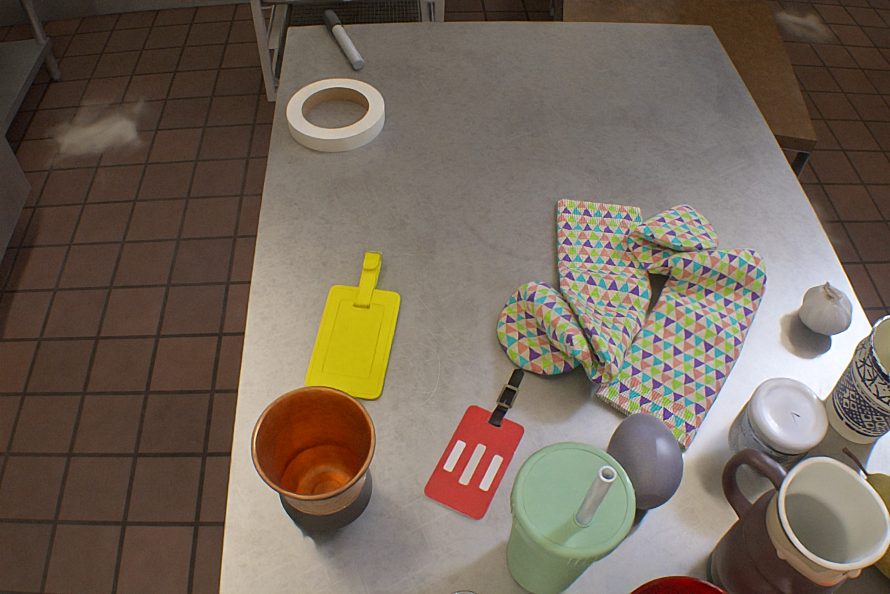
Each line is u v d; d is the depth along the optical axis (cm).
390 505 53.8
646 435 51.1
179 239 190.9
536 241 70.3
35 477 147.7
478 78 86.8
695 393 58.9
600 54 90.6
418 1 228.4
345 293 65.3
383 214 72.4
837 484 42.4
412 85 85.8
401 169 76.5
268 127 219.7
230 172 207.1
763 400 52.5
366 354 61.6
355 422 49.1
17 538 138.9
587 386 60.3
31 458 150.5
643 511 53.4
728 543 46.0
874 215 199.0
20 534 139.5
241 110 225.1
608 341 58.1
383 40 92.0
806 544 48.3
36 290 179.9
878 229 195.4
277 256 69.0
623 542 51.9
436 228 71.3
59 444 152.9
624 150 78.9
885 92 238.6
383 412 58.7
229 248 188.9
